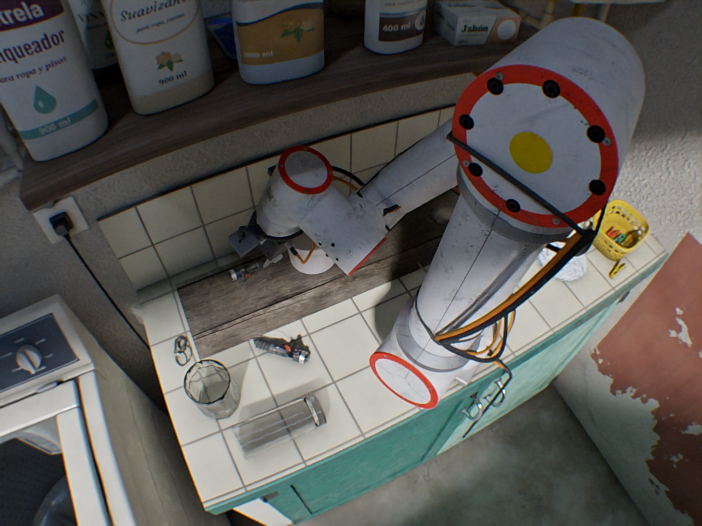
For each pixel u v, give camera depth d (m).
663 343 1.098
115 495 0.619
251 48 0.398
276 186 0.612
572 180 0.257
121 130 0.392
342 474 0.977
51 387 0.712
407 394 0.636
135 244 0.810
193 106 0.413
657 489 1.237
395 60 0.473
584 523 1.340
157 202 0.769
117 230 0.764
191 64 0.388
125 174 0.703
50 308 0.689
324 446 0.719
